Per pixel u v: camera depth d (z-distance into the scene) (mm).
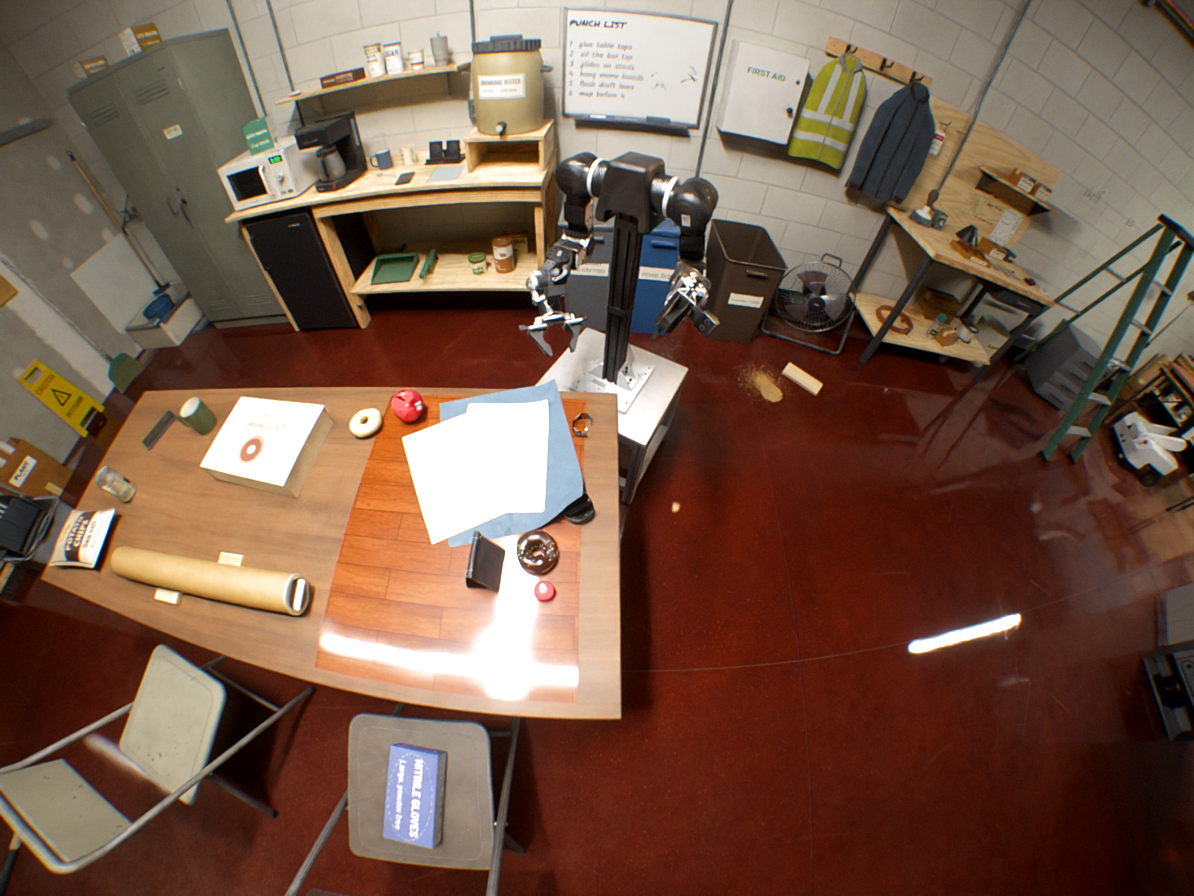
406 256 2062
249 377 1937
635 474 1448
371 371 2006
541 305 948
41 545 850
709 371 2158
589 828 977
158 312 1892
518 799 1017
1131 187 1253
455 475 870
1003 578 1519
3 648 752
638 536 1600
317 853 487
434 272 2081
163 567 572
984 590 1486
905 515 1719
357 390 995
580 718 620
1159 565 1527
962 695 1203
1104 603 1390
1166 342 2179
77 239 1305
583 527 830
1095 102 989
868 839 910
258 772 891
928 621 1410
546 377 1416
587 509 827
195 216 1444
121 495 679
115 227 1571
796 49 1306
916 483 1834
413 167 1615
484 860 622
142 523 687
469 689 627
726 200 2064
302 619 652
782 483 1784
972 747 1064
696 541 1602
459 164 1618
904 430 2043
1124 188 1280
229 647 583
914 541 1639
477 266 2020
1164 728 890
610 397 1033
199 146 1144
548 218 2199
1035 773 938
